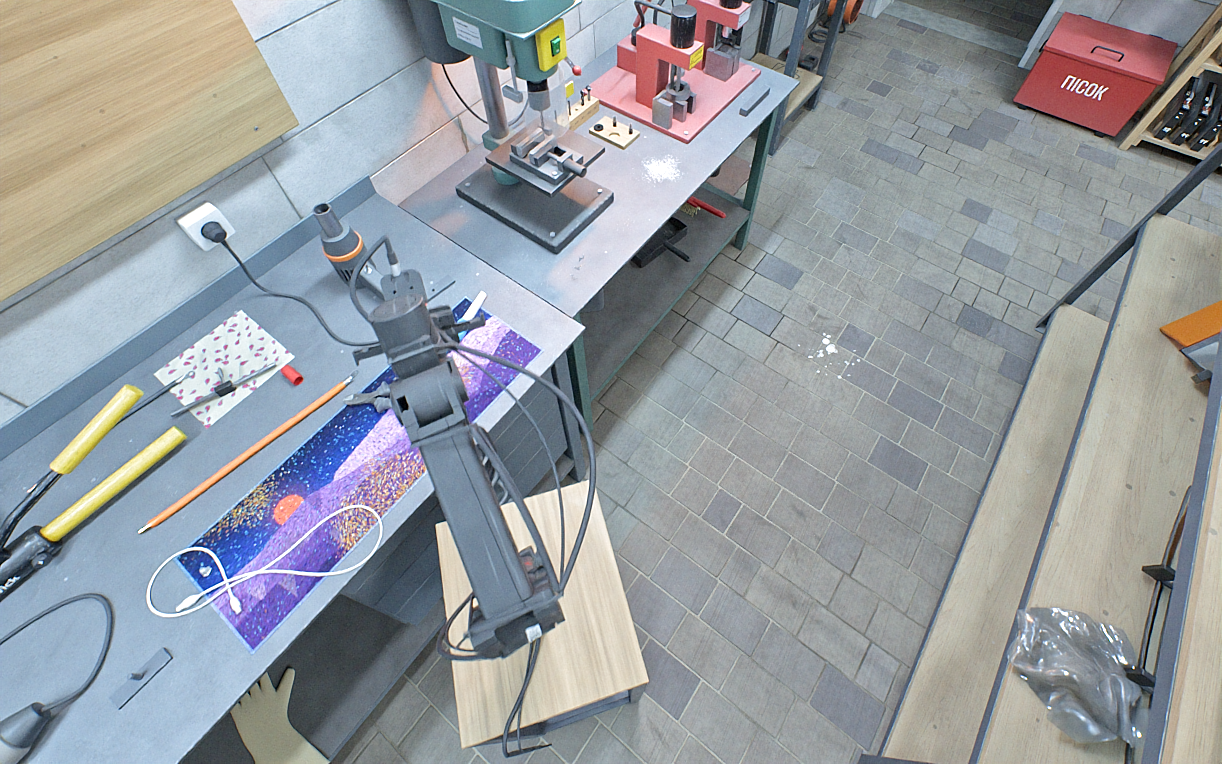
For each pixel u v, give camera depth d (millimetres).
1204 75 2872
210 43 1008
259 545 999
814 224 2622
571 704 877
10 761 806
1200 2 2714
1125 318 1573
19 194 903
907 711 1461
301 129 1259
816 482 1952
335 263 1239
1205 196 2714
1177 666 761
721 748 1541
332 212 1170
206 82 1032
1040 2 3731
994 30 3545
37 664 902
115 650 912
